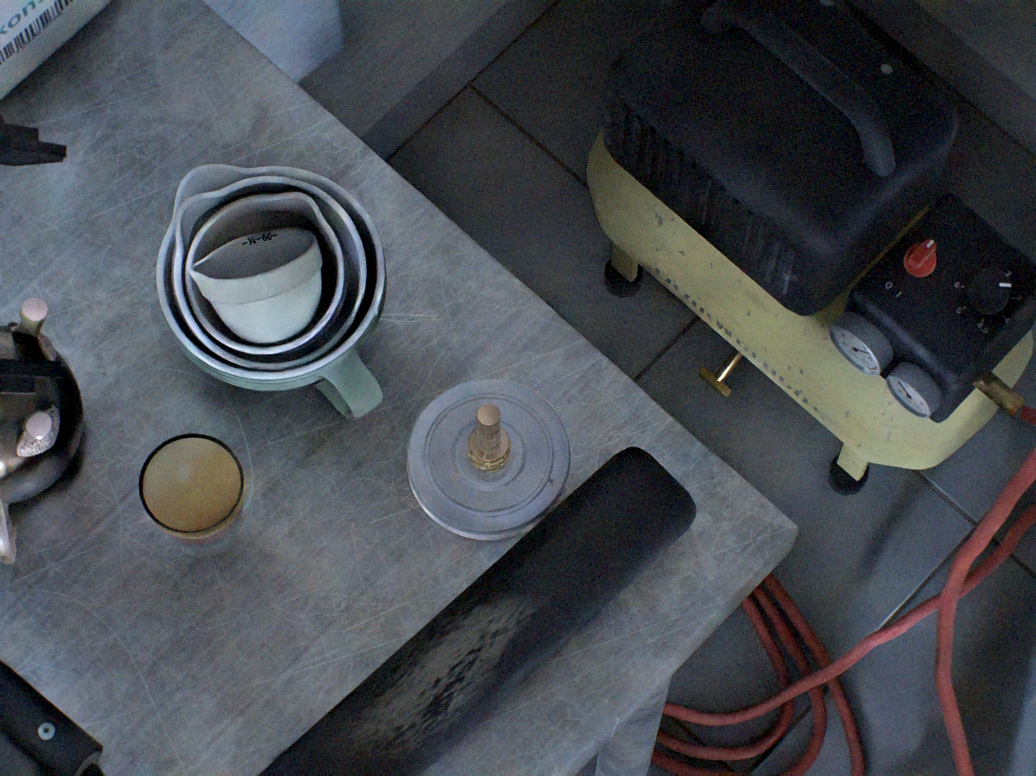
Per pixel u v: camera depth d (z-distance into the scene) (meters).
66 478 1.345
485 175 2.393
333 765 1.260
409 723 1.267
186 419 1.356
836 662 2.201
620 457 1.317
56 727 1.274
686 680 2.232
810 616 2.252
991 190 2.390
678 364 2.331
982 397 2.115
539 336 1.373
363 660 1.313
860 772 2.194
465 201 2.384
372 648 1.315
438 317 1.376
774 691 2.229
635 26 2.446
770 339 2.155
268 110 1.417
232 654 1.313
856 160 1.981
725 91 2.000
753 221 2.010
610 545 1.298
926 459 2.151
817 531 2.278
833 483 2.280
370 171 1.405
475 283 1.383
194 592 1.324
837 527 2.279
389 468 1.347
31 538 1.334
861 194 1.974
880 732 2.217
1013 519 2.282
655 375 2.327
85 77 1.424
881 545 2.274
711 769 2.197
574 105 2.417
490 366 1.367
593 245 2.369
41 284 1.382
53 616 1.320
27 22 1.367
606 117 2.089
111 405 1.359
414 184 2.390
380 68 2.236
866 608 2.254
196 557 1.331
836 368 2.126
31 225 1.393
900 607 2.256
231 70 1.425
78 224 1.394
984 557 2.270
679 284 2.199
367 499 1.342
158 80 1.423
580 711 1.304
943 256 2.025
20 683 1.285
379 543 1.334
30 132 1.153
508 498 1.329
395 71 2.267
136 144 1.410
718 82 2.003
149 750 1.296
